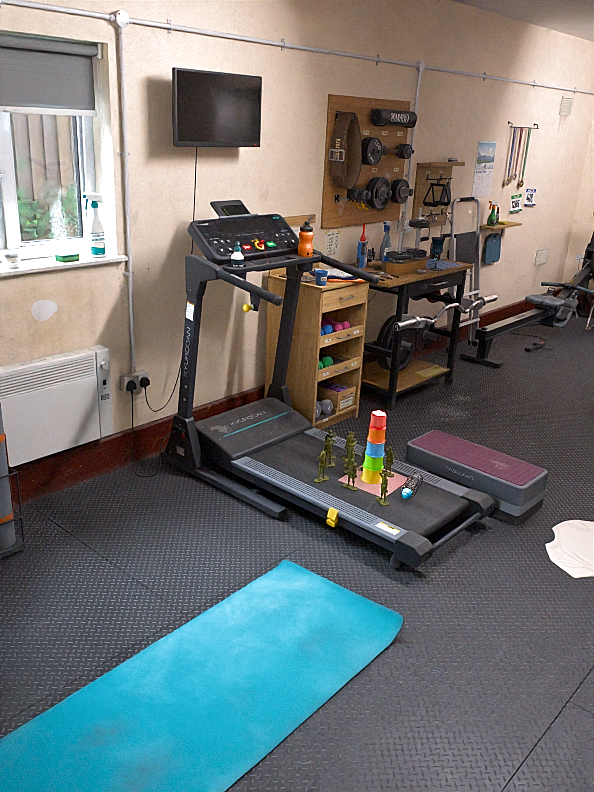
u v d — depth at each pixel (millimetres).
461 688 2361
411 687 2354
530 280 6950
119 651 2445
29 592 2718
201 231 3297
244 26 3545
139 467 3712
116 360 3521
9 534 2914
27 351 3148
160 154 3384
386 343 4592
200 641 2500
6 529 2895
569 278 7507
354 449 3502
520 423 4516
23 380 3063
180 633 2533
